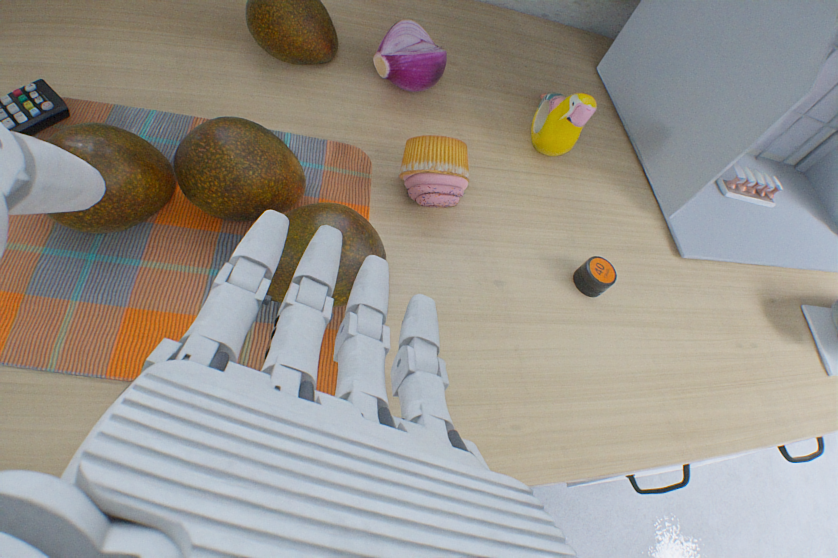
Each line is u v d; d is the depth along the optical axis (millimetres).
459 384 339
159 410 56
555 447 336
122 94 379
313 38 420
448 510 66
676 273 472
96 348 273
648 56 534
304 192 380
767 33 381
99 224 276
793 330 489
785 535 1213
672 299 451
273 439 63
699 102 461
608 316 415
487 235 420
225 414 63
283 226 157
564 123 445
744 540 1168
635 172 540
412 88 465
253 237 145
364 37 517
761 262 518
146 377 62
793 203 617
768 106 384
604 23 705
